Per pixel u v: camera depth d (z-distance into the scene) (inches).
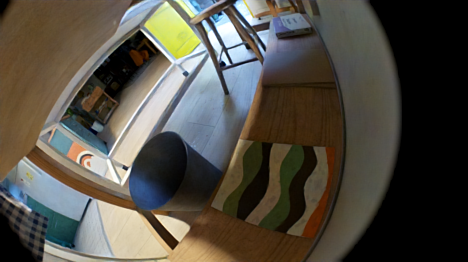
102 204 35.17
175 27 62.59
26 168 21.32
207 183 13.10
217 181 15.11
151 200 13.91
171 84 57.99
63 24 3.29
